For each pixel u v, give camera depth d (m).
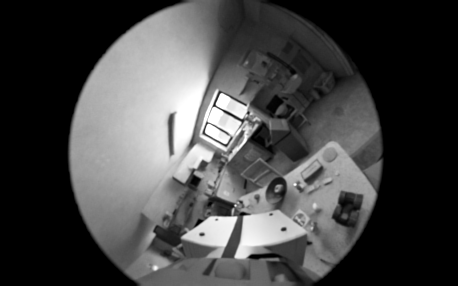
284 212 0.397
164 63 0.434
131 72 0.222
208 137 3.103
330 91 0.578
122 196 0.584
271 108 1.630
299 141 0.943
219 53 0.964
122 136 0.472
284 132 0.963
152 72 0.404
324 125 0.761
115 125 0.341
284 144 1.100
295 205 0.355
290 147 1.083
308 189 0.323
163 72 0.519
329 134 0.648
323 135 0.763
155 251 1.681
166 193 1.859
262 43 0.698
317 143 0.861
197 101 1.799
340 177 0.160
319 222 0.159
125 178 0.645
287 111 1.259
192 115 2.039
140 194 1.080
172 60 0.479
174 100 1.064
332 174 0.211
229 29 0.486
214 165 3.157
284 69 0.967
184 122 1.859
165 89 0.742
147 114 0.716
